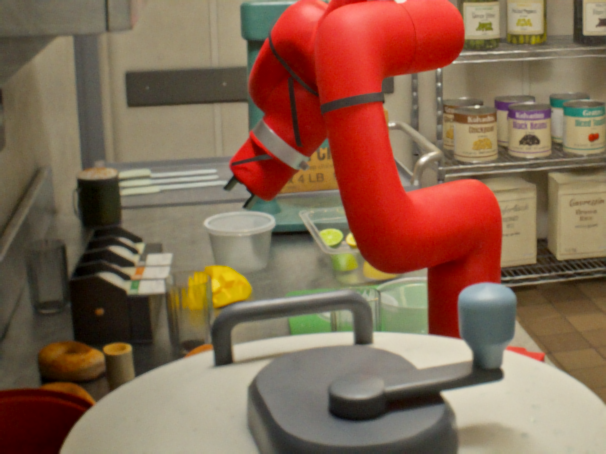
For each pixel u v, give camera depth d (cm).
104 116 373.1
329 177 249.0
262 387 60.7
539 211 442.2
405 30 109.5
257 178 130.4
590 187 409.6
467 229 109.9
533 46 432.3
